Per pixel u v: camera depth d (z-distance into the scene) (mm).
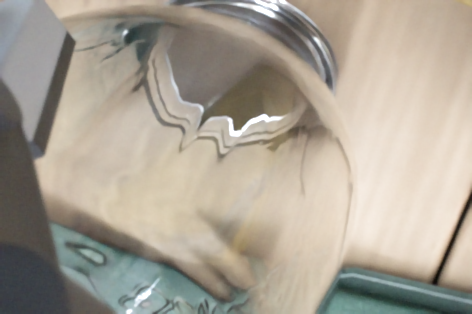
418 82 226
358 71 228
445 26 221
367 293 243
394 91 228
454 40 222
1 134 67
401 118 230
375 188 237
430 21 221
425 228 239
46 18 102
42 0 105
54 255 63
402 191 237
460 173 232
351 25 224
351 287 243
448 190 234
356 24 224
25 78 84
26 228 62
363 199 239
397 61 226
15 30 91
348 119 233
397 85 228
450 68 224
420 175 234
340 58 228
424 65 225
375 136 233
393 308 237
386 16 222
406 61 225
